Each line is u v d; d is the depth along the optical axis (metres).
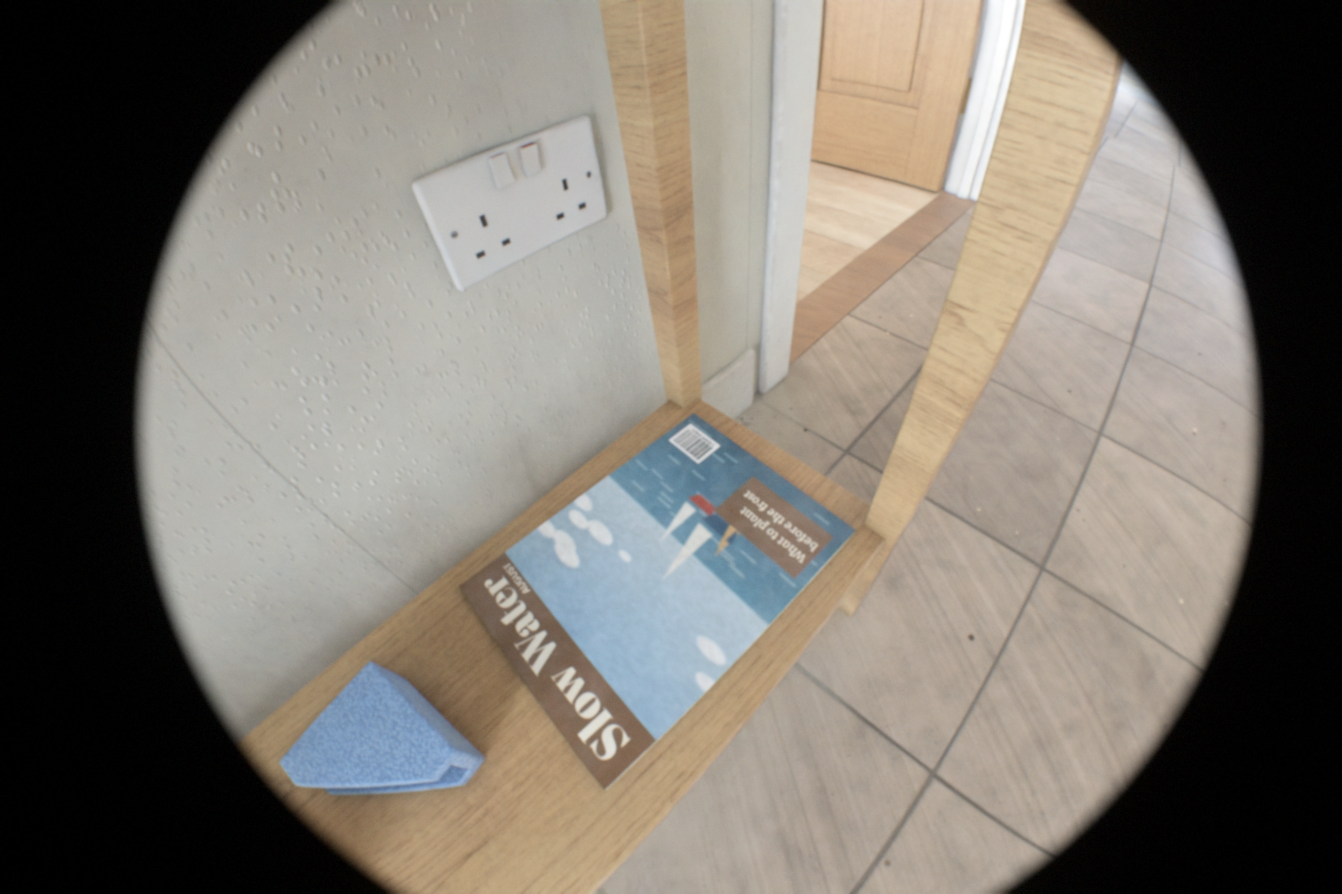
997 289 0.231
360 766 0.278
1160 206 1.304
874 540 0.428
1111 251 1.110
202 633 0.311
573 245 0.416
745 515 0.446
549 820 0.300
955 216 1.232
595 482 0.486
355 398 0.338
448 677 0.366
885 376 0.847
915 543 0.636
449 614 0.401
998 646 0.539
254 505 0.313
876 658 0.544
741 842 0.433
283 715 0.342
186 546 0.281
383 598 0.447
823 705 0.514
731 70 0.439
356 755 0.283
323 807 0.296
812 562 0.412
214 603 0.313
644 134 0.333
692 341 0.492
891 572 0.612
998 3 0.952
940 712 0.499
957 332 0.261
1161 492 0.655
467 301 0.369
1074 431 0.742
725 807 0.455
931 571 0.608
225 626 0.328
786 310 0.733
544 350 0.450
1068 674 0.509
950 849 0.410
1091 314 0.942
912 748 0.478
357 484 0.371
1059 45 0.151
